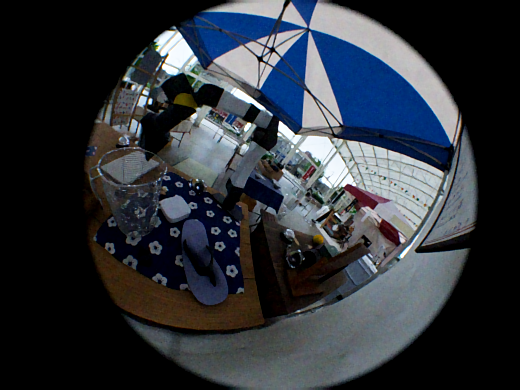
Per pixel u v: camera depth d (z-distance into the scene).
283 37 0.547
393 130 0.649
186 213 0.278
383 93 0.469
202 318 0.104
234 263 0.292
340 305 0.389
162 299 0.077
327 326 0.210
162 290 0.091
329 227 4.301
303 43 0.599
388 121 0.638
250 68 1.218
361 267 1.007
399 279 0.183
